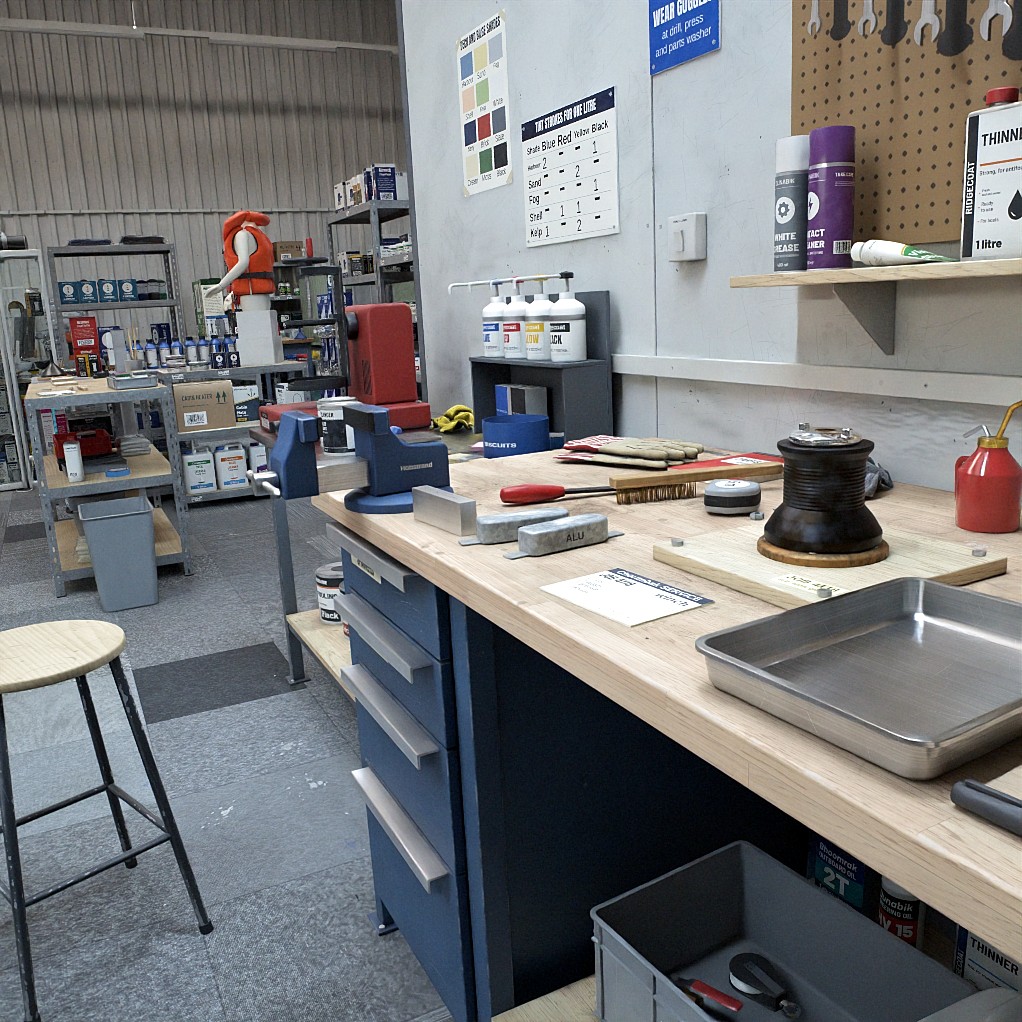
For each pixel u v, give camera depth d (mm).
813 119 1395
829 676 689
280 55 11866
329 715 2726
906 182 1264
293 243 11959
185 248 11777
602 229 1986
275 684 2974
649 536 1124
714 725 636
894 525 1118
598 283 2044
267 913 1828
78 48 10787
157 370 5895
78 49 10791
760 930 1370
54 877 1975
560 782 1310
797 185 1336
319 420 1254
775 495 1315
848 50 1316
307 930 1772
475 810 1203
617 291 1982
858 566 902
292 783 2338
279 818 2177
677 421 1859
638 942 1294
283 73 11926
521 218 2315
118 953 1725
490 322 2263
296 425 1262
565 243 2143
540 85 2137
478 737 1177
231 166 11848
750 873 1370
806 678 688
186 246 11760
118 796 1881
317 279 10477
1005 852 465
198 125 11570
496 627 1211
